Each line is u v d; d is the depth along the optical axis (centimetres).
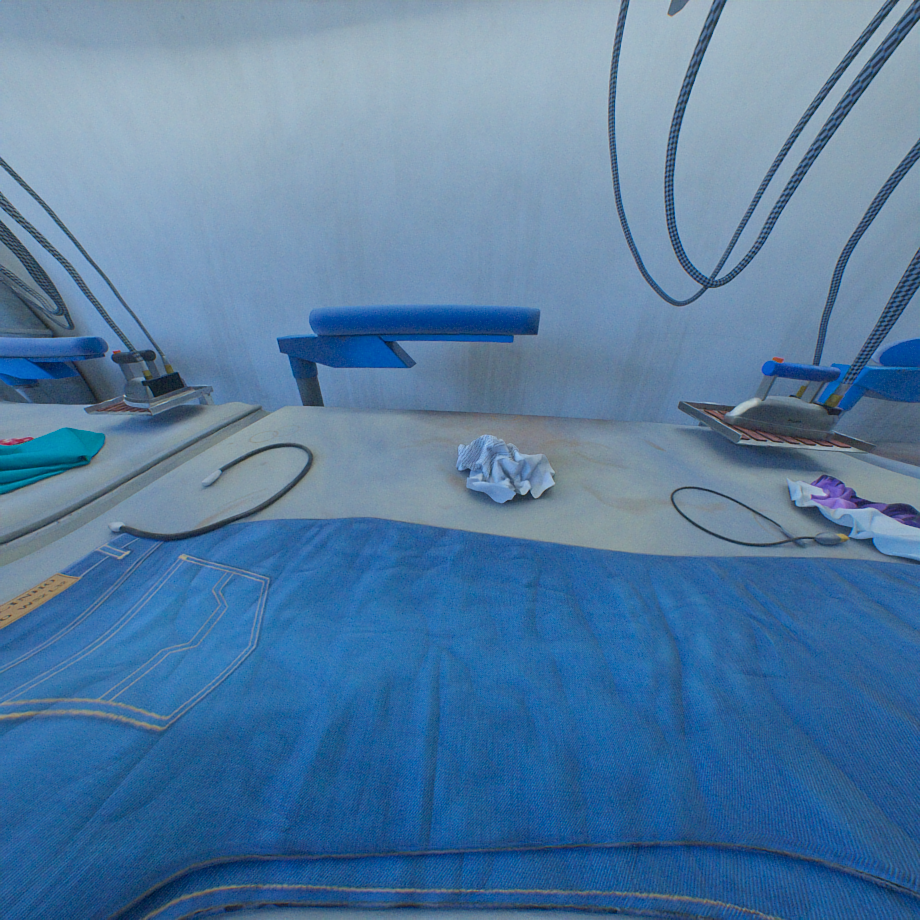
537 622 20.8
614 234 65.8
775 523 30.0
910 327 64.7
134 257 80.5
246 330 92.3
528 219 67.0
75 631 17.4
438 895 9.5
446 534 29.8
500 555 27.1
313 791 11.8
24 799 10.4
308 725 14.4
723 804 11.1
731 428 43.0
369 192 67.2
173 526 30.4
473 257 73.8
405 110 56.2
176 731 12.4
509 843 10.5
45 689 13.7
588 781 12.2
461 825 10.9
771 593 21.2
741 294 67.4
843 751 12.7
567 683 16.8
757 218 57.5
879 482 38.5
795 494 33.6
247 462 44.8
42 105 63.0
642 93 49.4
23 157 69.3
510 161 60.3
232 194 68.9
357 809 11.3
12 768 11.1
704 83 47.7
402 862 10.1
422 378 95.1
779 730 13.2
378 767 12.9
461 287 78.4
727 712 14.2
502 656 18.6
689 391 85.0
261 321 90.1
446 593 23.2
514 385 92.5
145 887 9.3
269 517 32.8
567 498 36.6
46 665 15.1
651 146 54.0
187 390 65.8
